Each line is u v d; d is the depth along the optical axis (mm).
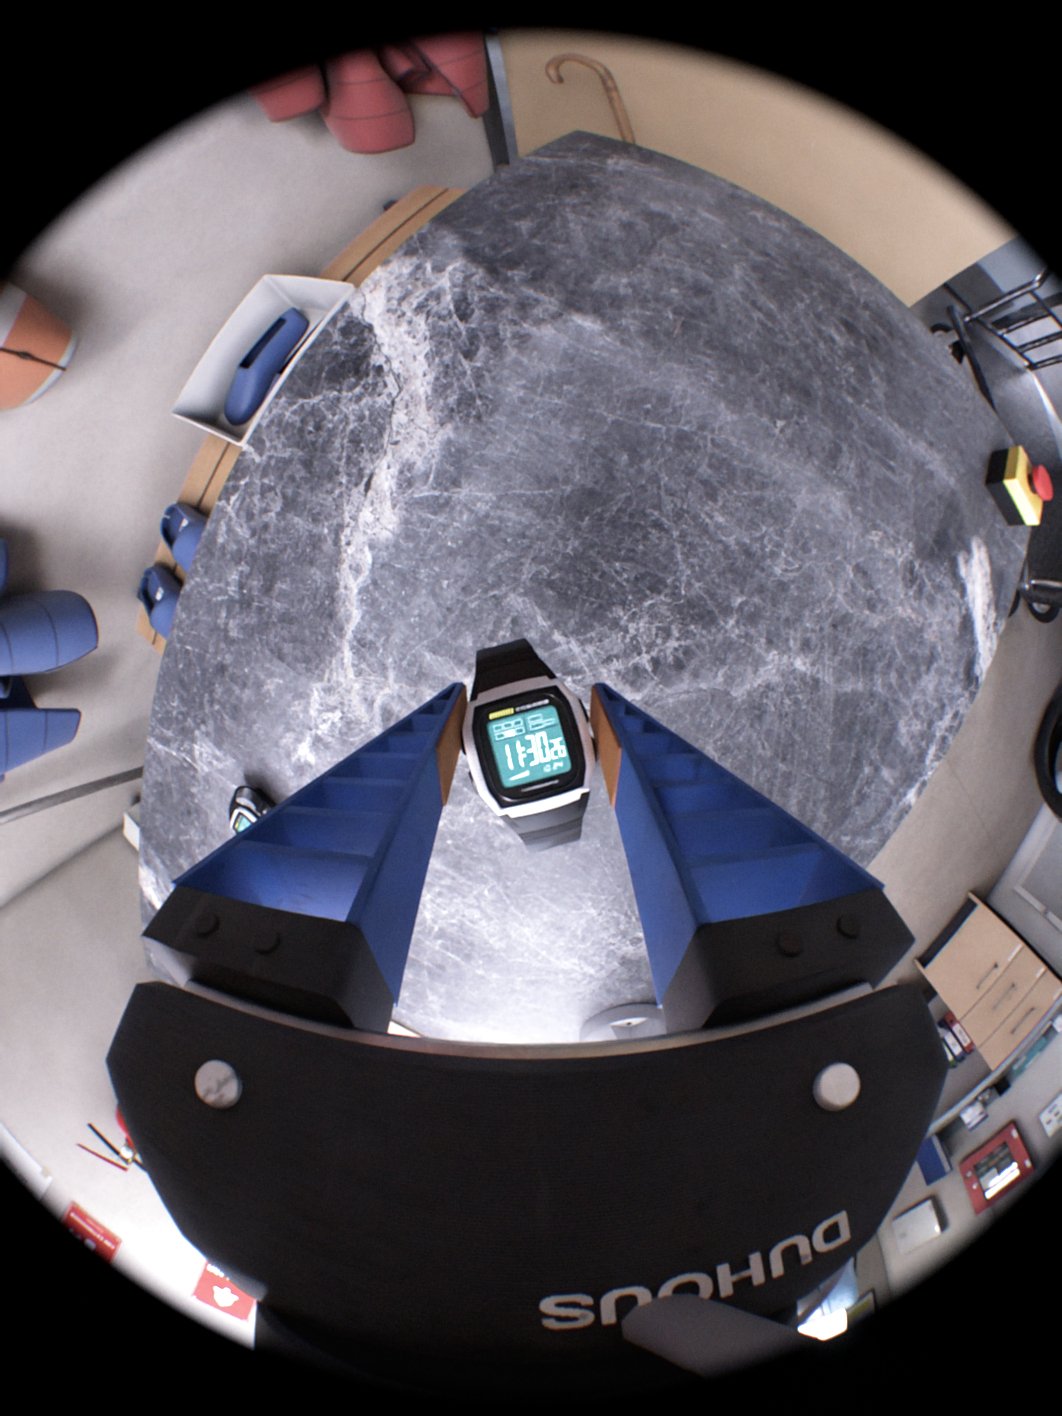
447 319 248
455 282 235
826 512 268
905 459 241
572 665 318
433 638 320
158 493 557
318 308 456
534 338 251
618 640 311
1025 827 1065
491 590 308
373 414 275
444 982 416
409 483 290
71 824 655
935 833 1107
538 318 245
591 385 261
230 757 364
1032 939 746
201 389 440
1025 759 987
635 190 180
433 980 416
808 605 290
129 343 256
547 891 371
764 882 64
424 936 398
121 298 168
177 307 282
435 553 304
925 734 306
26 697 404
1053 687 883
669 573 295
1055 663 854
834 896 59
